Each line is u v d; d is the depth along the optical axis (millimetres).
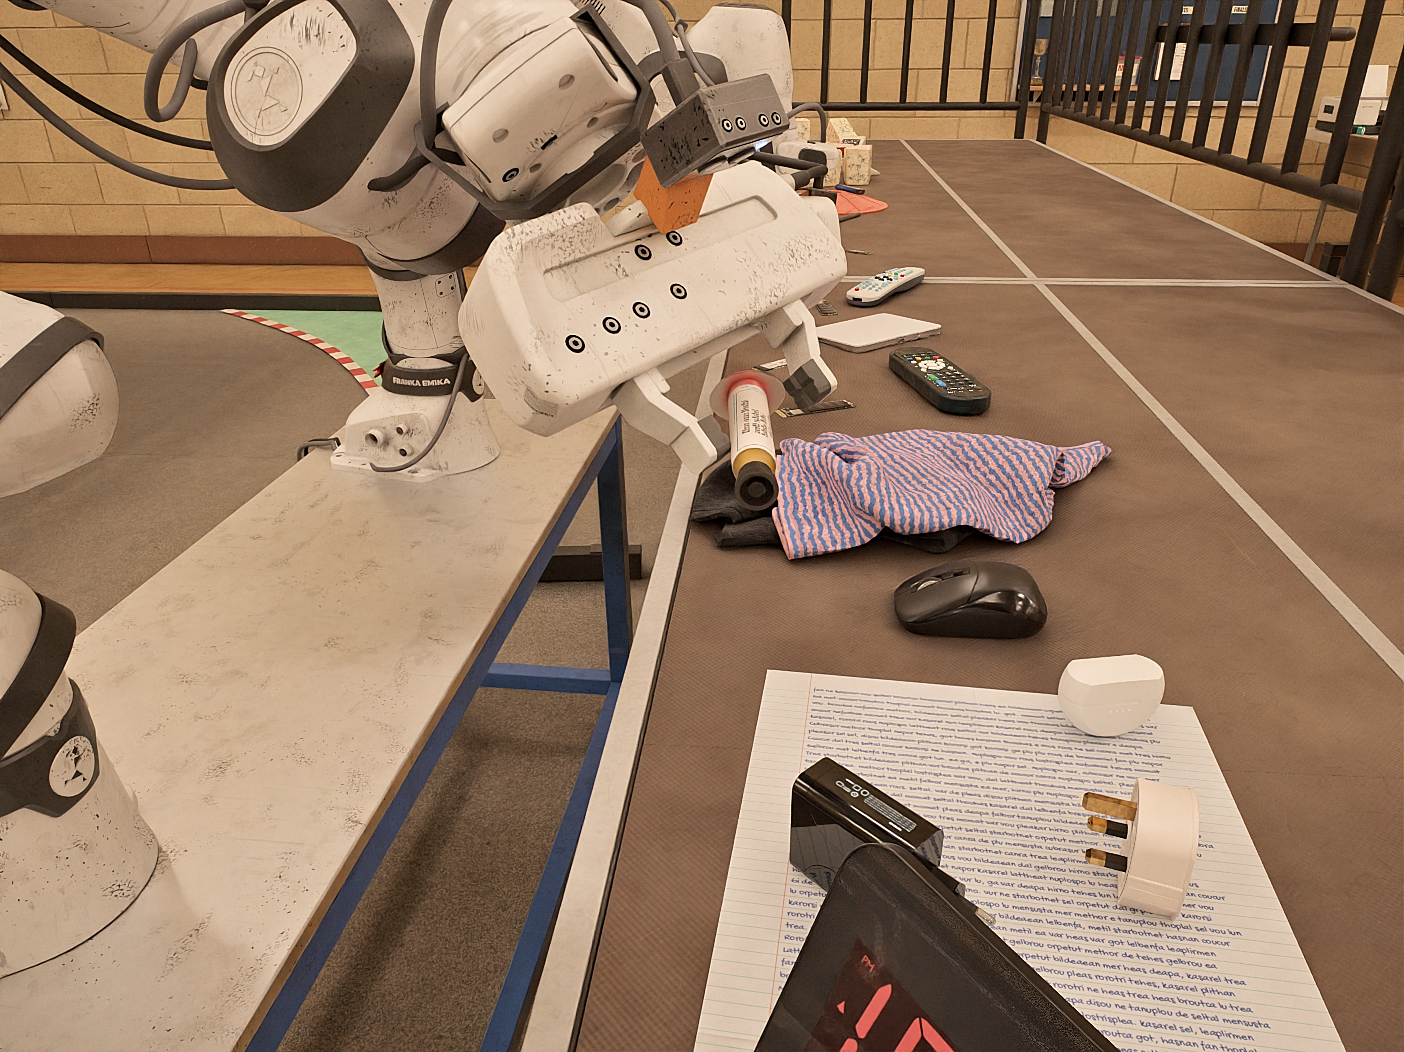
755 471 385
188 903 650
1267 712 587
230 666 895
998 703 597
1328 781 533
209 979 597
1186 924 448
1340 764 545
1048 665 632
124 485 2827
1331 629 668
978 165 2996
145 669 892
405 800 786
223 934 627
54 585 2312
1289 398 1086
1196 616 684
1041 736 568
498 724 1833
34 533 2556
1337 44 4698
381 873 1509
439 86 430
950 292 1539
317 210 450
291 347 4072
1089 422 1024
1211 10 4663
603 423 1447
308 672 886
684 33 1025
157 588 1023
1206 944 438
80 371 548
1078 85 3162
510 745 1779
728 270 447
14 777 574
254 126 429
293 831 708
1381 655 638
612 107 416
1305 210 5042
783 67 1043
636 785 534
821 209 1065
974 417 1040
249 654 912
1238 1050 392
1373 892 464
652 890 469
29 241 5628
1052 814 512
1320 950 435
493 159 388
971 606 649
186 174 5408
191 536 2534
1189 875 425
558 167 425
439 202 500
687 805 520
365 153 435
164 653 915
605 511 1573
